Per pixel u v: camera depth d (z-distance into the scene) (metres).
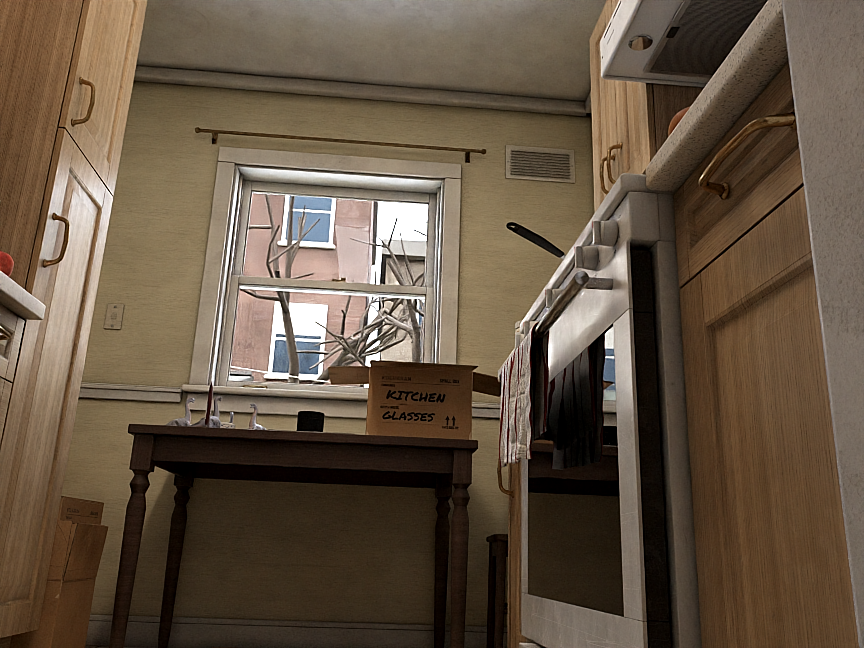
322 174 3.612
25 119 1.977
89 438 3.155
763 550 0.788
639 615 0.940
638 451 0.989
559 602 1.323
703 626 0.912
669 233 1.086
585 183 3.700
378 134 3.681
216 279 3.381
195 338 3.296
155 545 3.057
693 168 1.022
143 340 3.293
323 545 3.112
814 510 0.702
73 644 2.204
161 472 3.140
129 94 2.455
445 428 2.599
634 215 1.085
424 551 3.139
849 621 0.642
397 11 3.202
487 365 3.392
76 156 2.065
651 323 1.056
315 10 3.214
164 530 3.076
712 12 1.788
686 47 1.912
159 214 3.466
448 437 2.591
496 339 3.431
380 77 3.649
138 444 2.485
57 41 2.051
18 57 2.028
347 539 3.127
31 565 1.940
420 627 3.043
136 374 3.248
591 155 3.748
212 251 3.418
